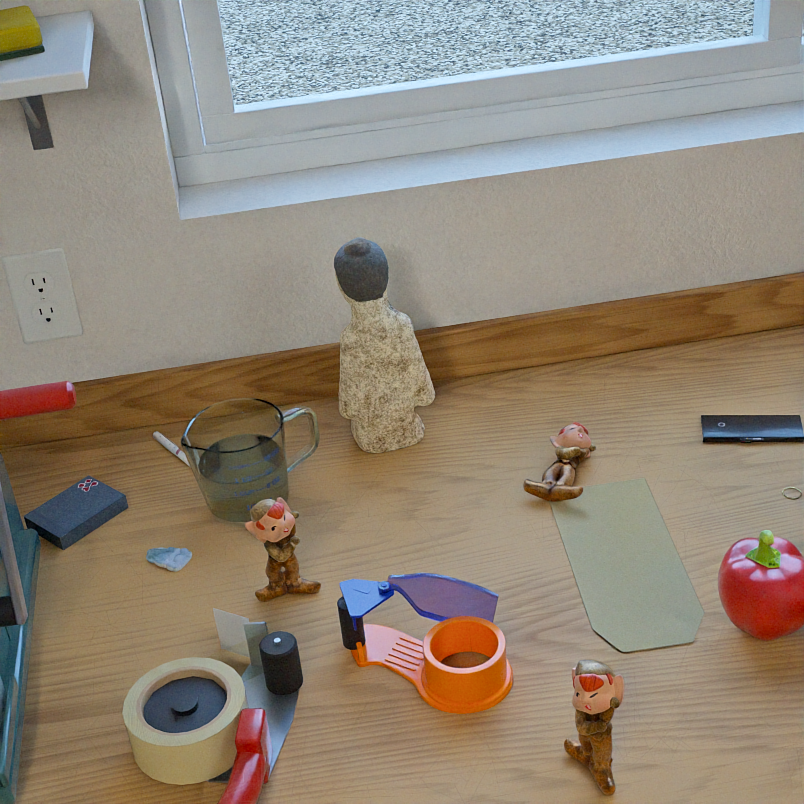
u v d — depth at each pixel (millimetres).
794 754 1187
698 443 1571
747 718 1225
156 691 1245
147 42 1488
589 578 1394
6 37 1319
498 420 1642
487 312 1716
